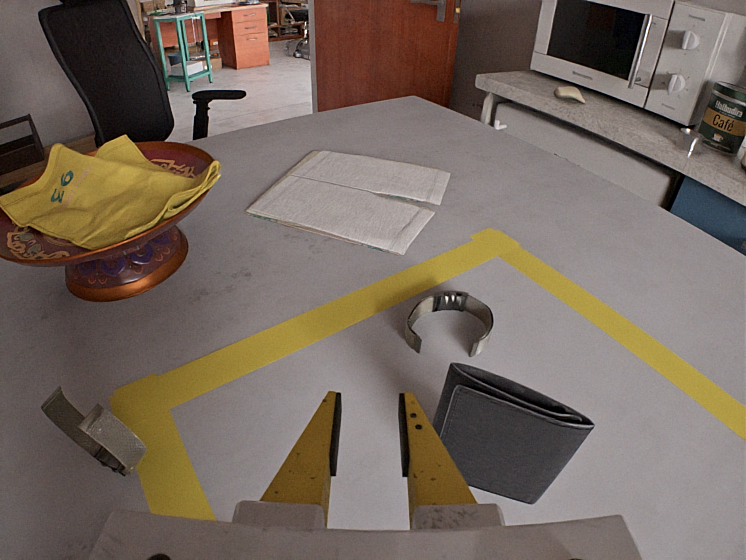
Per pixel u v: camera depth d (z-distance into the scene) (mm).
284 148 727
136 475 278
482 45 1569
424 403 338
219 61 4774
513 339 394
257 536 81
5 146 1586
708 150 710
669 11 702
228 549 78
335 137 771
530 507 271
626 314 424
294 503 107
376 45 1864
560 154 933
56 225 384
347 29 1981
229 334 389
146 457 289
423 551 79
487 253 500
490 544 80
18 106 1567
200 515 260
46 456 279
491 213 573
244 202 578
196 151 487
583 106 845
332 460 133
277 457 298
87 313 402
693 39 673
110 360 358
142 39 1346
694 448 299
